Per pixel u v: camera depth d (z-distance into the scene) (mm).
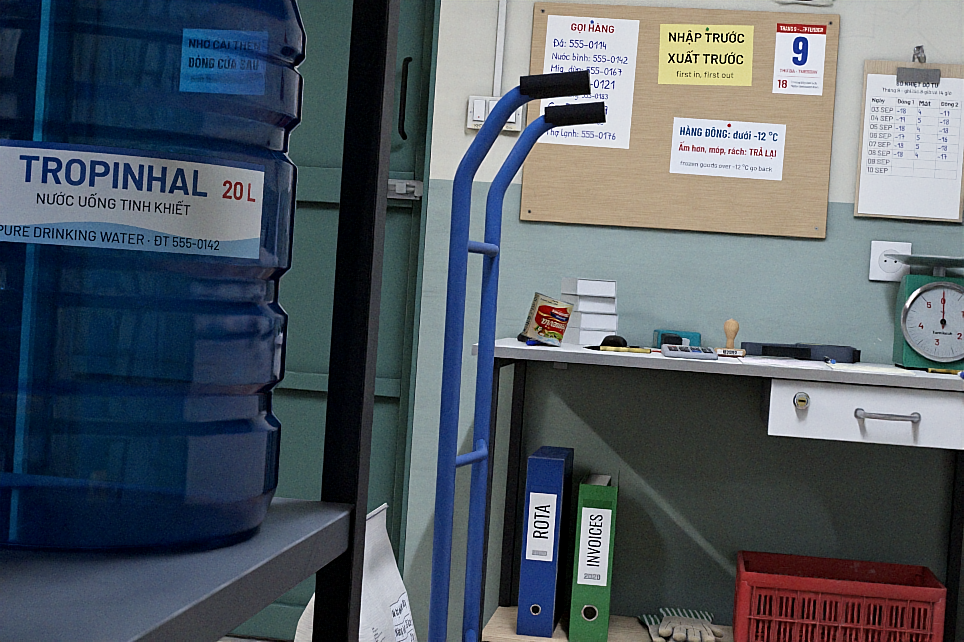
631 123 3294
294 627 3549
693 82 3273
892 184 3211
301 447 3570
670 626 3075
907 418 2693
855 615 2952
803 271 3256
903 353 3002
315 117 3556
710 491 3290
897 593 2933
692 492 3296
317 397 3563
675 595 3304
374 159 1134
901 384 2722
